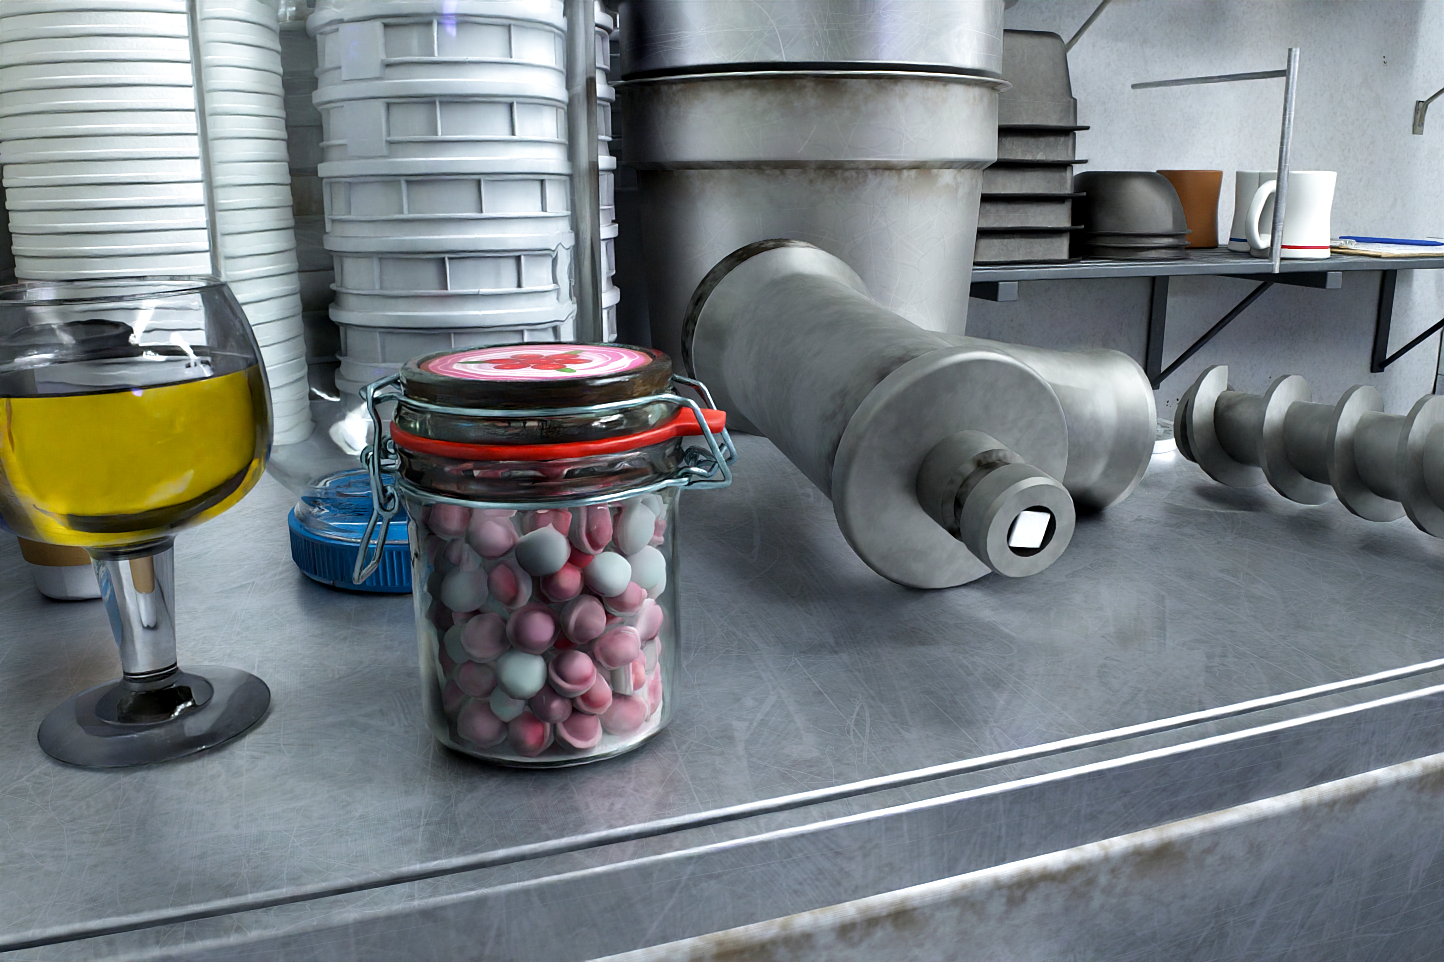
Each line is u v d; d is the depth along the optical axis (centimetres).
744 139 67.0
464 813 30.1
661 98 69.8
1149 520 55.1
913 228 70.2
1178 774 33.5
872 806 30.3
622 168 91.4
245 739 34.0
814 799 31.1
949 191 71.2
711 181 69.7
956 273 74.2
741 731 34.6
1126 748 33.2
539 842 28.8
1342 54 155.7
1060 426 44.9
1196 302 157.3
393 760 32.9
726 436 34.2
